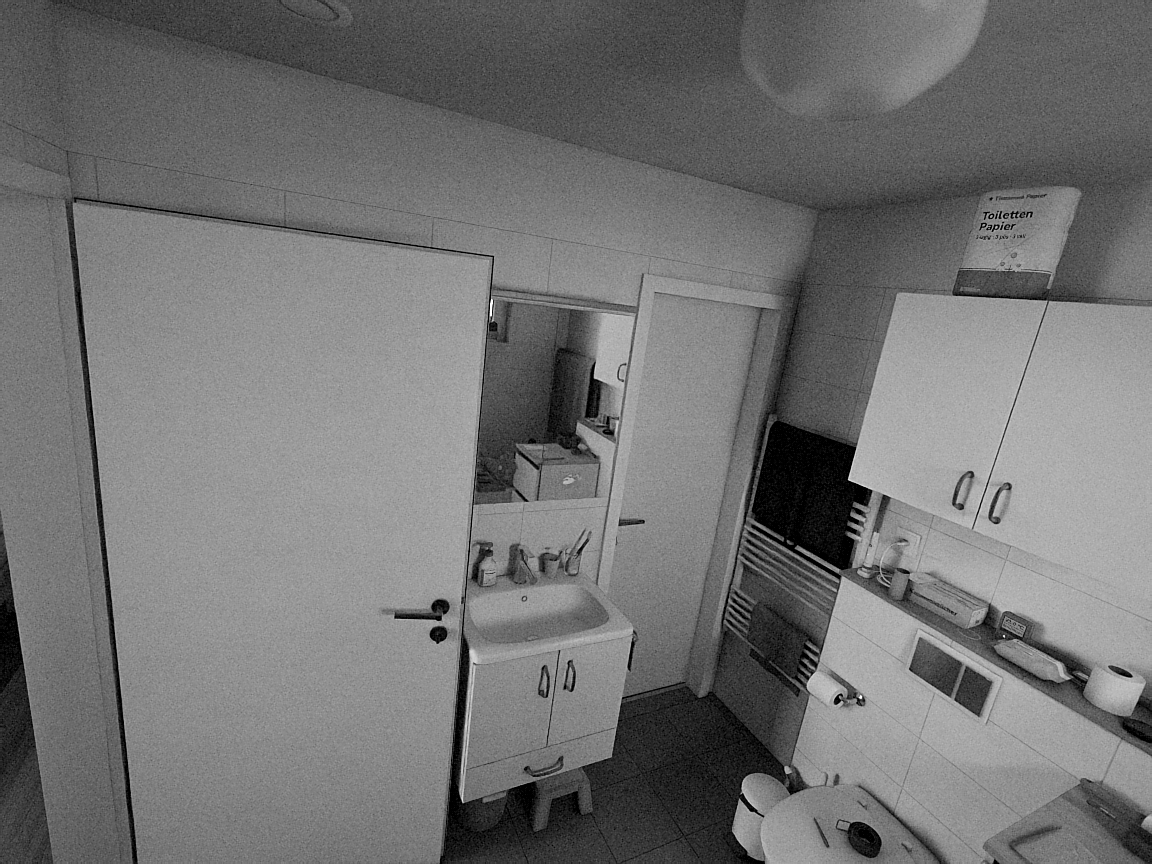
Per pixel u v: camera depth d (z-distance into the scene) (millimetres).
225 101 1385
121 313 1302
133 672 1546
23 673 2465
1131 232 1453
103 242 1258
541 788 2073
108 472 1393
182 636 1538
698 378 2430
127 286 1289
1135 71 913
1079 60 902
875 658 1888
